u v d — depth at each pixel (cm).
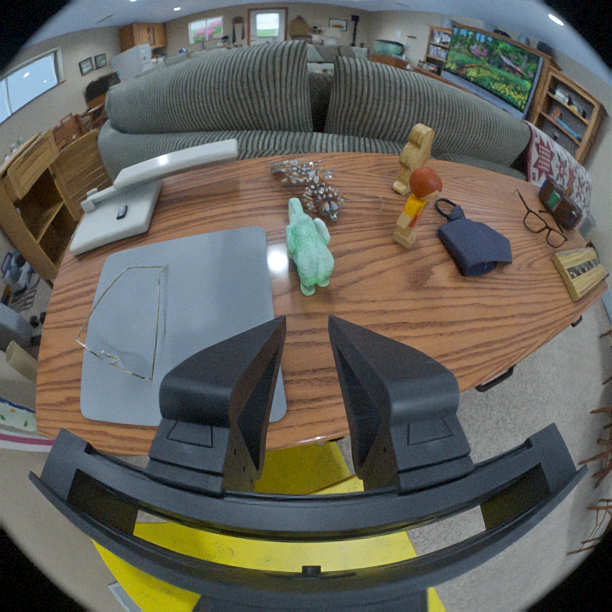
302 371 20.7
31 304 95.2
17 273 88.3
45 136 42.7
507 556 35.7
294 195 32.1
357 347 8.0
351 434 8.7
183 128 51.2
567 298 26.7
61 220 92.1
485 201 36.5
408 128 46.4
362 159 38.6
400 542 16.8
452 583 36.1
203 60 35.8
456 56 180.0
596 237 123.0
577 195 64.5
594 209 115.1
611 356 90.4
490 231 31.0
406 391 5.3
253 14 300.1
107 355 17.6
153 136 52.4
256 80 37.7
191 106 43.5
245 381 6.3
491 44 108.8
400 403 5.1
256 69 35.4
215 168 35.7
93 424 16.0
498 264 28.5
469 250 26.1
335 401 19.6
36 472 21.8
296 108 46.4
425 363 6.3
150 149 51.2
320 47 248.7
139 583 8.6
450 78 220.1
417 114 42.5
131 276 24.2
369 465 6.4
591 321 109.1
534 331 23.3
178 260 25.5
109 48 134.0
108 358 19.3
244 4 260.9
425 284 25.8
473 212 33.9
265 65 34.7
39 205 74.9
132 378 18.7
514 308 24.9
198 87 39.2
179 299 23.1
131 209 27.6
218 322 22.1
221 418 5.1
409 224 25.0
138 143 51.7
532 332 23.2
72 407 16.2
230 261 25.6
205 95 40.8
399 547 16.4
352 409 8.8
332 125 52.2
